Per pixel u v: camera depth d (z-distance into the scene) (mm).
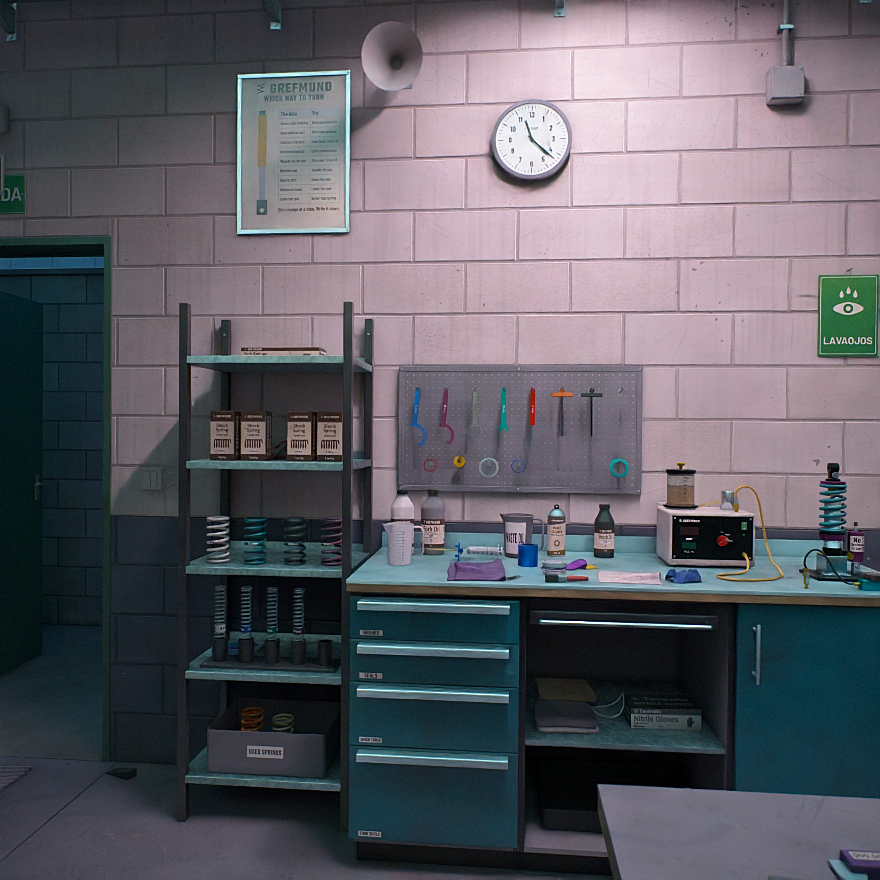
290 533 2831
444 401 2701
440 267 2766
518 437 2724
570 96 2716
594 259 2715
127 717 2900
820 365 2643
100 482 4894
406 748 2169
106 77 2883
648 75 2686
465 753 2151
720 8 2660
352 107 2792
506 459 2729
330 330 2808
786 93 2587
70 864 2220
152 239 2871
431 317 2770
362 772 2181
